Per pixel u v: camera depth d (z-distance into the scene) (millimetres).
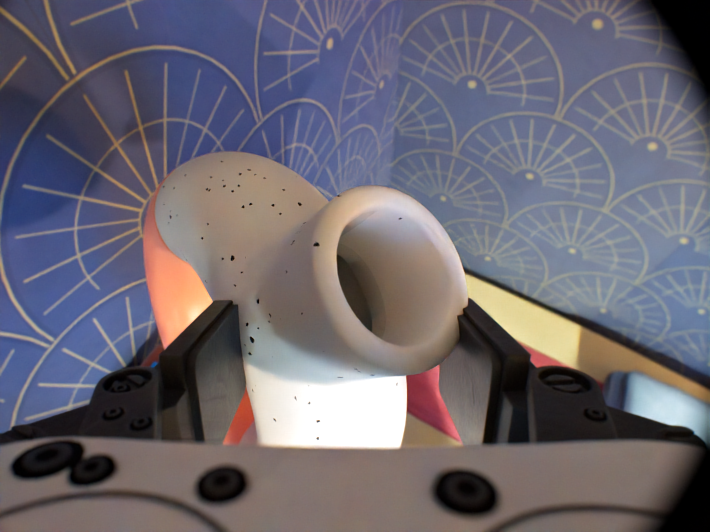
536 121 528
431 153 695
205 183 130
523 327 789
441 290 104
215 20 264
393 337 111
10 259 213
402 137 704
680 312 618
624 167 497
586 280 711
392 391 117
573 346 754
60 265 246
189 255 131
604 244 620
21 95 180
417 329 104
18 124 185
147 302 338
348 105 502
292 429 111
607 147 491
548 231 676
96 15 193
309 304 84
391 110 644
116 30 208
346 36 422
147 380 75
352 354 82
